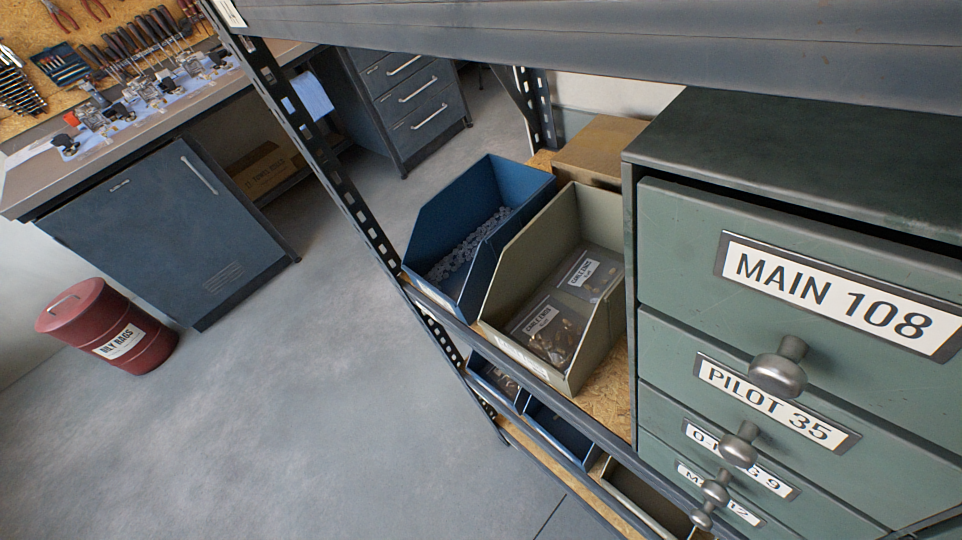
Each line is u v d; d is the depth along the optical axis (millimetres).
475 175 699
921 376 140
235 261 1999
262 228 2029
